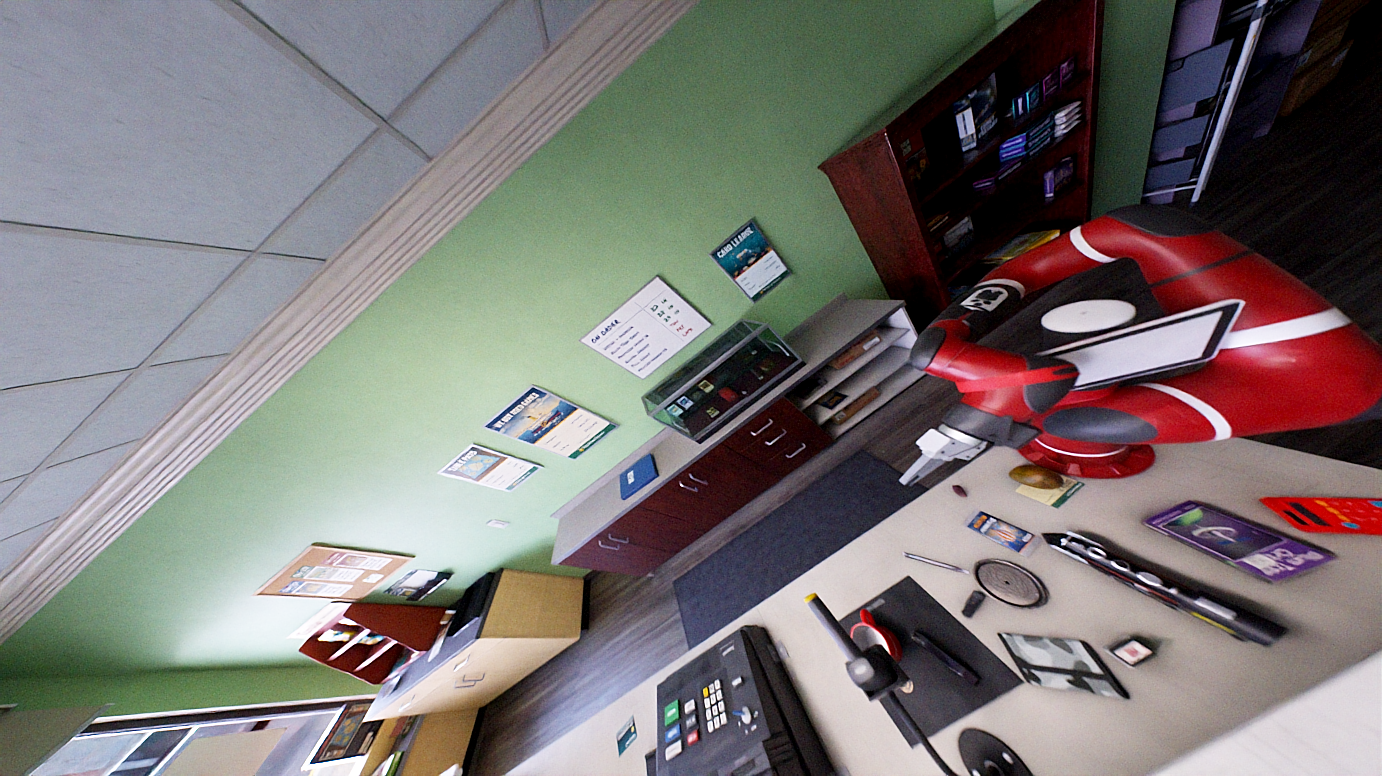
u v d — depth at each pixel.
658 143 1.182
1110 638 0.508
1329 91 1.734
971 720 0.532
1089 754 0.451
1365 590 0.418
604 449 1.888
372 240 1.015
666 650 1.725
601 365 1.591
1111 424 0.476
